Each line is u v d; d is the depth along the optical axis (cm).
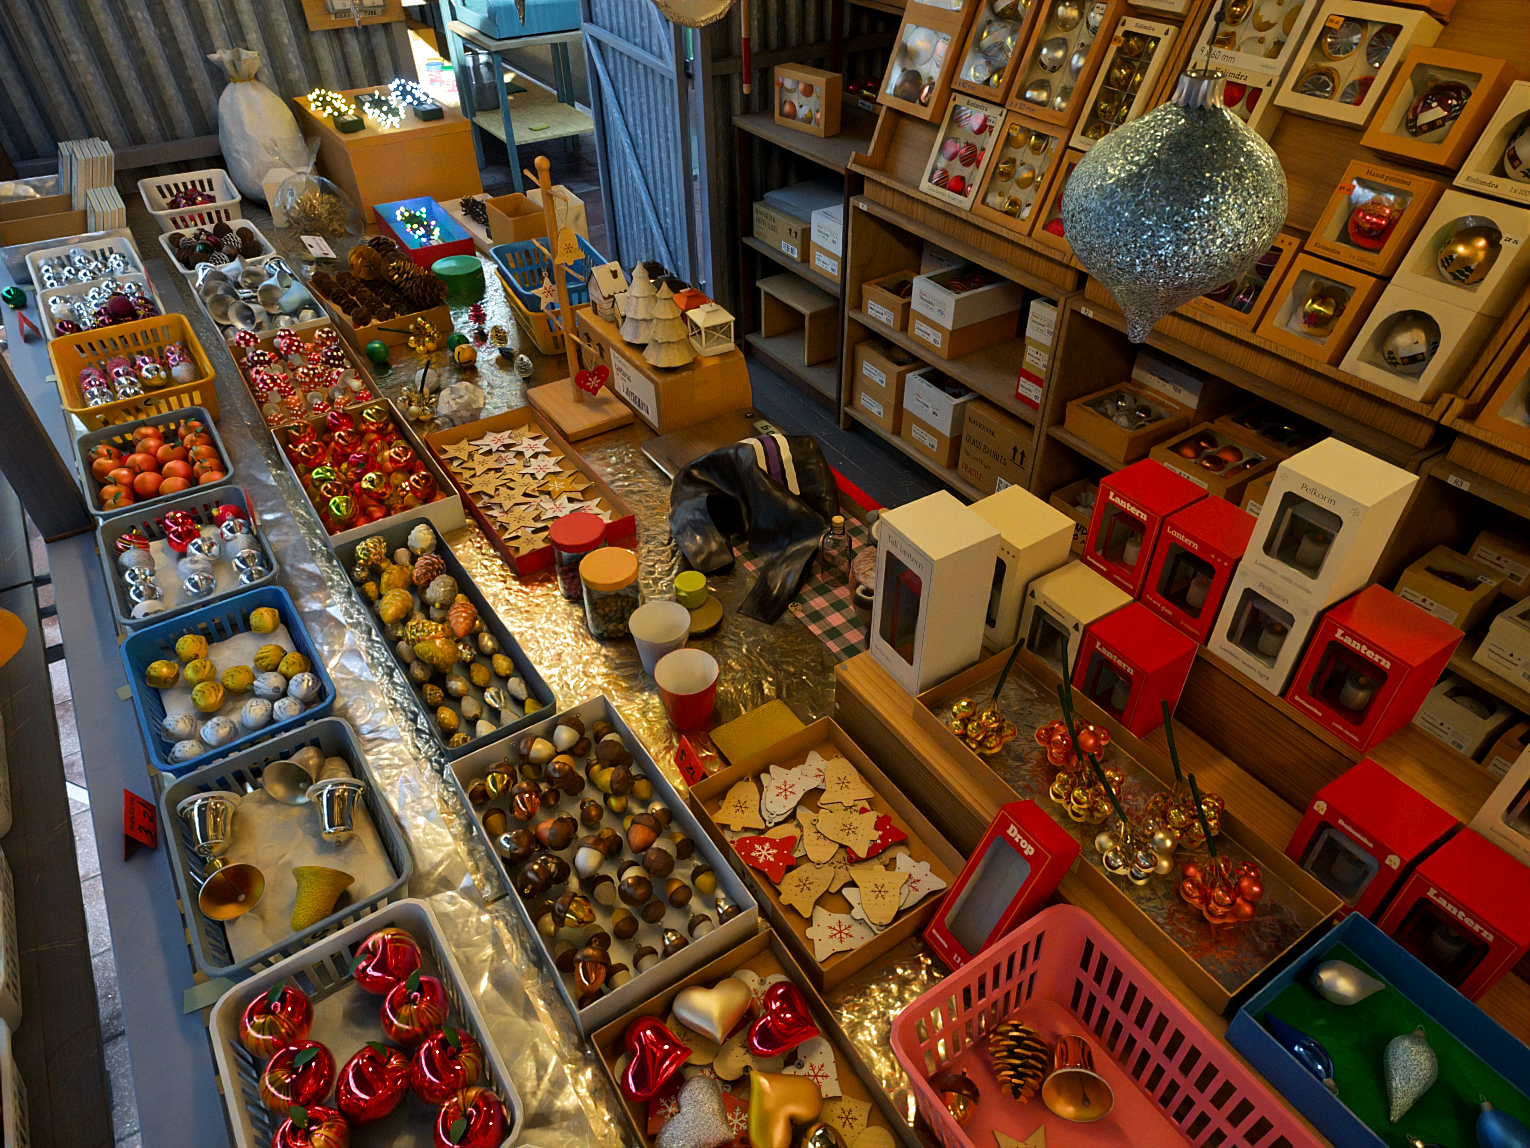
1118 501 96.8
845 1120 80.1
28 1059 90.0
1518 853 76.3
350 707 115.8
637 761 108.4
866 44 348.8
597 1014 84.3
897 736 100.2
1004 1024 86.1
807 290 358.4
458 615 119.2
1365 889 81.4
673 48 319.9
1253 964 80.0
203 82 254.8
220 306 187.8
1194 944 81.3
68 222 222.2
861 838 99.4
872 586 112.6
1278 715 90.4
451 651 115.2
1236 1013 77.4
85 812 222.0
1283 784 92.8
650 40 340.9
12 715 121.6
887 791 103.3
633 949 91.8
